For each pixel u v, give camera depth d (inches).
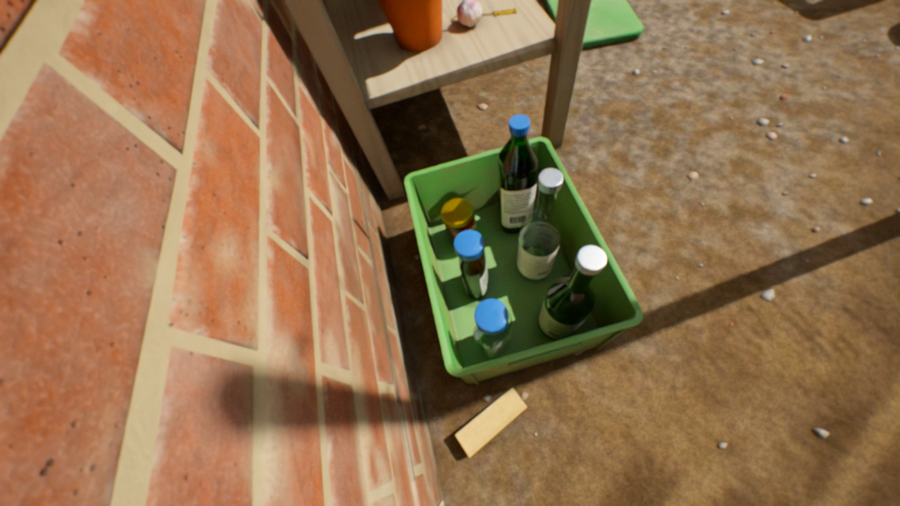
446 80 24.84
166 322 6.33
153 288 6.27
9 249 4.37
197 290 7.17
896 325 22.87
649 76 37.20
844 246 25.81
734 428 21.26
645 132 33.50
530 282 27.27
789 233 26.82
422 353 25.86
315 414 10.17
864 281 24.45
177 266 6.96
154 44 8.30
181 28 9.64
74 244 5.14
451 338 22.31
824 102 32.57
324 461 10.01
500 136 35.64
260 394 7.94
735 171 30.13
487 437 21.89
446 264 28.97
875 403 21.00
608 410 22.57
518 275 27.68
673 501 19.95
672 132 33.09
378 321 20.11
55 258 4.83
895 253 25.11
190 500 5.64
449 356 18.56
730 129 32.40
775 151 30.61
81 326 4.88
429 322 26.96
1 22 5.07
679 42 39.27
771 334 23.54
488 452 22.26
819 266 25.33
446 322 22.03
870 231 26.11
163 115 7.83
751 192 28.95
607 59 39.39
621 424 22.10
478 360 24.88
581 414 22.65
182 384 6.18
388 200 33.38
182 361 6.33
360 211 24.65
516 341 25.20
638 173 31.29
